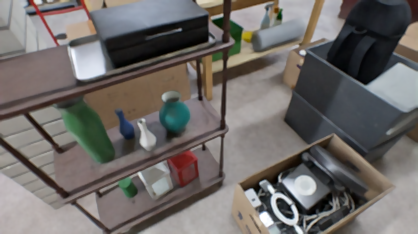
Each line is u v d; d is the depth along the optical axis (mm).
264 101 1877
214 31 720
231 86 2020
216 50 648
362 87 1053
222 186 1369
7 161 950
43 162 1038
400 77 1067
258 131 1658
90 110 711
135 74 574
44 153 1012
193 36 626
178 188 1238
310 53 1254
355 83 1077
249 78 2095
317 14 1845
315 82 1309
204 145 1373
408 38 1480
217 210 1271
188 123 930
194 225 1218
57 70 589
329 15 2994
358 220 1218
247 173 1426
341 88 1167
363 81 1152
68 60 622
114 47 537
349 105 1161
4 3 722
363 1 1031
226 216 1247
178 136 946
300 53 1836
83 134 713
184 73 1620
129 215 1143
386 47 1018
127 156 882
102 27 556
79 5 3425
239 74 2140
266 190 1053
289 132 1645
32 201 1330
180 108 874
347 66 1197
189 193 1217
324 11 3085
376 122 1064
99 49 654
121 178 822
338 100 1210
